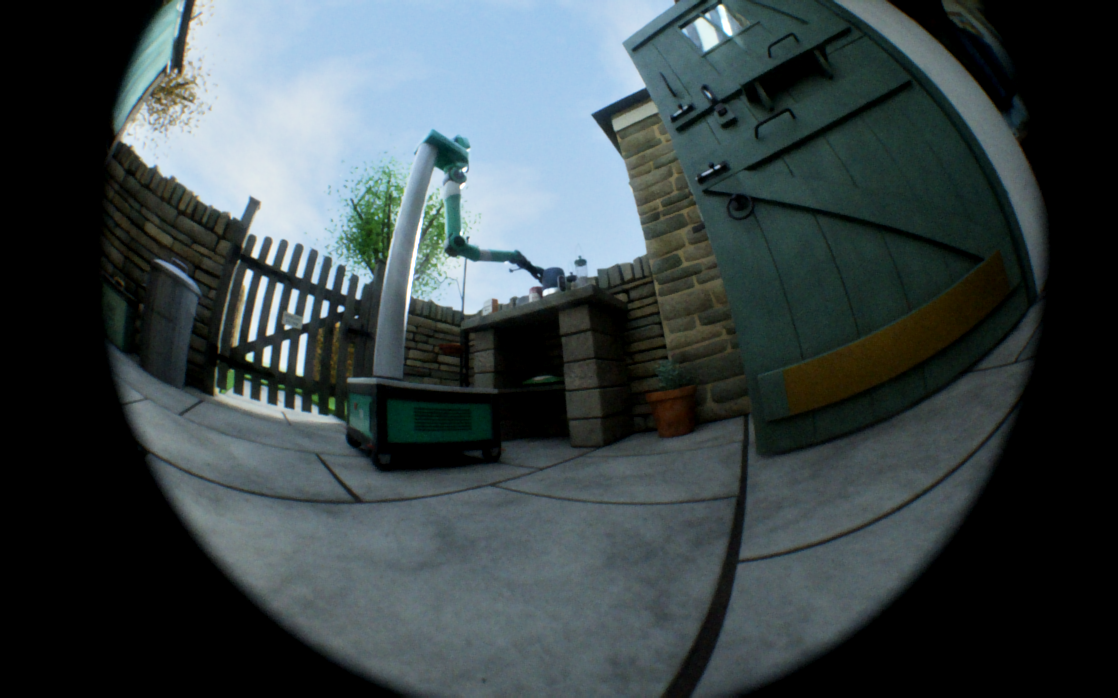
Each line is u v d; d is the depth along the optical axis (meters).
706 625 0.077
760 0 0.803
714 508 0.331
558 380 1.507
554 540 0.310
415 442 0.716
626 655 0.058
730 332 1.400
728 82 0.868
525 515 0.418
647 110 2.300
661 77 1.083
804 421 0.458
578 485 0.612
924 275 0.329
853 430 0.378
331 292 1.484
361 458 0.669
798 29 0.666
